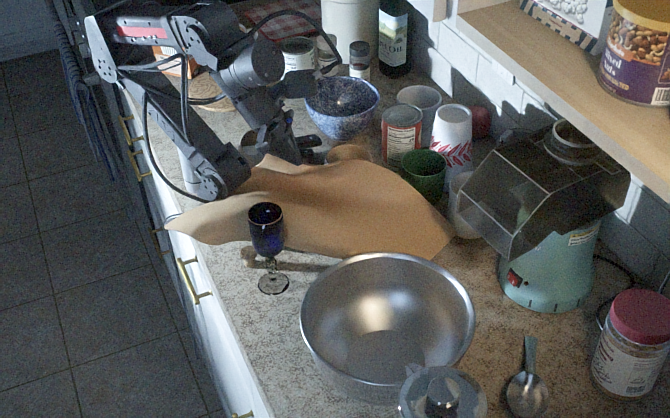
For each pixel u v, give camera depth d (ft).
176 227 3.966
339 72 5.667
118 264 8.459
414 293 3.798
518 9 3.043
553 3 2.853
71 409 7.057
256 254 4.123
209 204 4.111
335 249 3.881
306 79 3.632
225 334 4.562
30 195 9.417
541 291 3.768
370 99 5.026
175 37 3.655
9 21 11.287
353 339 3.763
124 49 4.099
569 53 2.777
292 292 4.032
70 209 9.187
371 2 5.460
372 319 3.822
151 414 6.988
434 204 4.443
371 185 4.133
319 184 4.217
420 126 4.583
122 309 7.959
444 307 3.699
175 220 4.065
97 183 9.545
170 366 7.388
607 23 2.683
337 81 5.087
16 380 7.324
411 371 2.897
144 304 8.001
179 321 7.811
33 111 10.813
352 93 5.112
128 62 4.111
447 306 3.677
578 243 3.573
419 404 2.763
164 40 3.730
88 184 9.536
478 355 3.685
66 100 11.000
